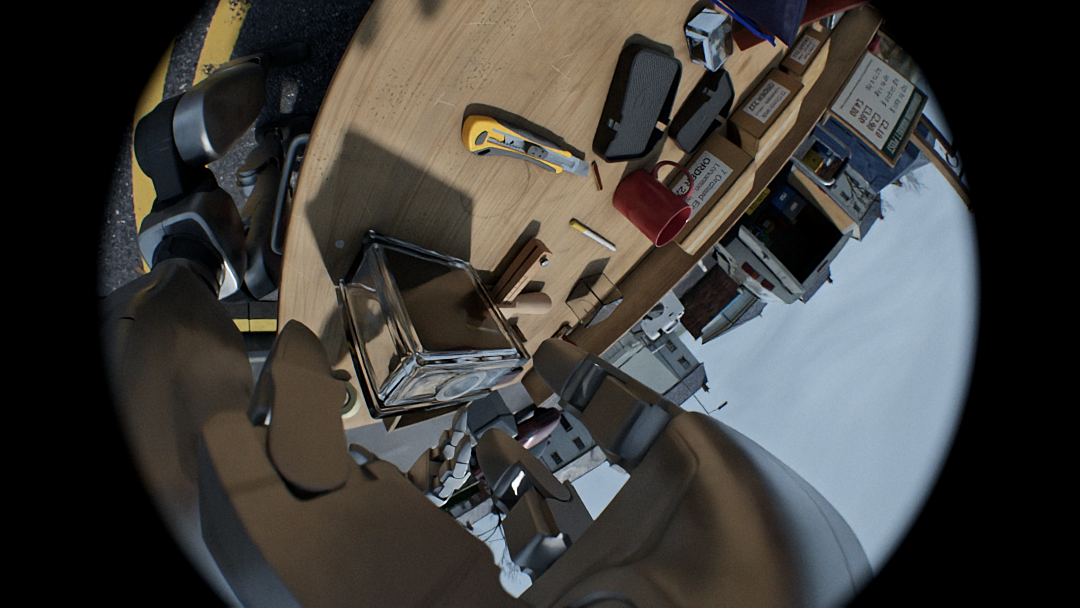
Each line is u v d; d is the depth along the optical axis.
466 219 0.296
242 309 0.876
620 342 1.361
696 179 0.459
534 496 0.096
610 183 0.393
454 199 0.267
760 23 0.140
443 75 0.168
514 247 0.383
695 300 9.200
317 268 0.223
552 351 0.129
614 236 0.533
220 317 0.157
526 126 0.246
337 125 0.151
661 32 0.218
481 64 0.176
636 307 0.749
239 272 0.229
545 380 0.125
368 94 0.148
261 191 0.365
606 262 0.607
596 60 0.220
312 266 0.218
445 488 0.291
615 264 0.647
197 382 0.099
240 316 0.873
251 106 0.211
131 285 0.079
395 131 0.182
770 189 3.230
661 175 0.455
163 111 0.093
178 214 0.136
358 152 0.176
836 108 0.397
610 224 0.487
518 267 0.387
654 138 0.331
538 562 0.076
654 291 0.720
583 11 0.171
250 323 0.927
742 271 3.752
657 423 0.081
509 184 0.293
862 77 0.322
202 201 0.159
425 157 0.214
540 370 0.129
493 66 0.182
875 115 0.325
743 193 0.495
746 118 0.403
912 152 2.001
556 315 0.676
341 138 0.159
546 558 0.076
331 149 0.160
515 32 0.166
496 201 0.301
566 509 0.091
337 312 0.277
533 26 0.168
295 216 0.176
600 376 0.119
